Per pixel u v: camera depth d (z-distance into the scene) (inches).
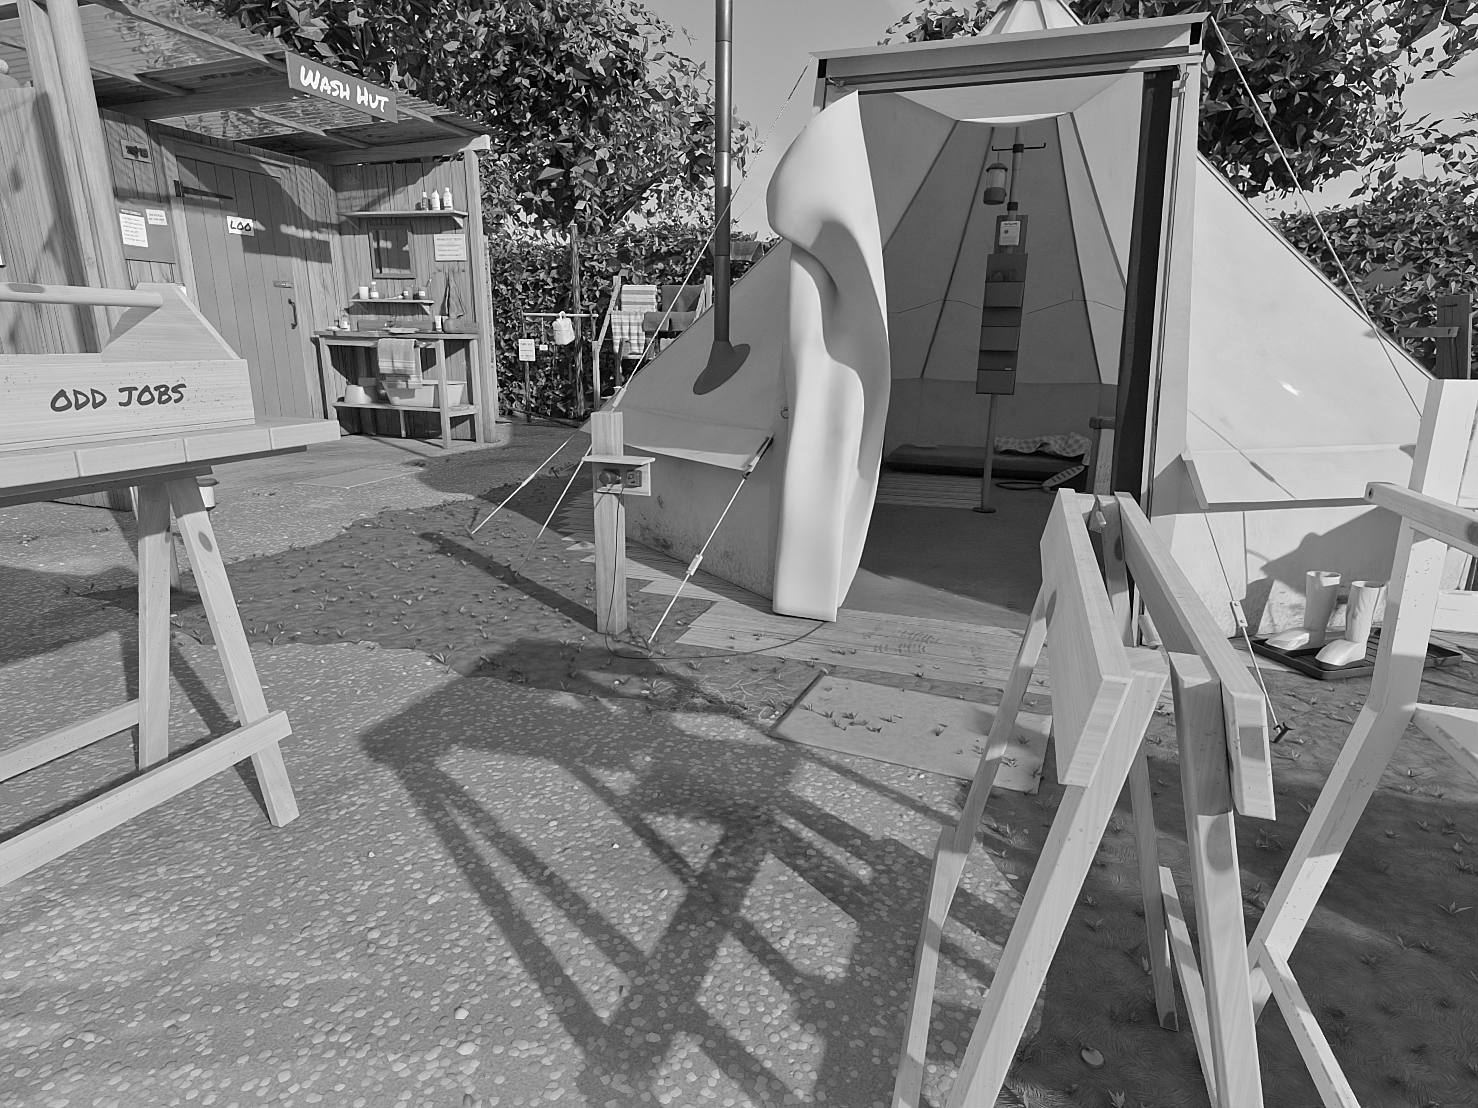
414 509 170.55
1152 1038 45.40
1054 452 212.49
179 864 58.51
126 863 58.62
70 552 134.78
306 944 51.11
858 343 102.49
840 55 96.12
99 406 43.90
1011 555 142.05
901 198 126.94
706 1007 46.68
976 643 101.50
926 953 39.60
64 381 42.26
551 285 332.34
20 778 69.29
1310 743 78.52
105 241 104.39
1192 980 38.44
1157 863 44.03
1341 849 36.68
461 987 47.89
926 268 206.83
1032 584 125.72
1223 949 20.99
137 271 212.56
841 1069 43.00
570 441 276.92
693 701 84.55
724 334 130.08
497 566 131.15
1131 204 107.99
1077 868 21.64
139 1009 46.44
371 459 232.42
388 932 52.12
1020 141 159.06
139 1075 42.49
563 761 72.57
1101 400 233.49
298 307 256.70
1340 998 48.58
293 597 114.86
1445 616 33.03
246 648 61.65
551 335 337.40
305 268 258.90
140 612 62.06
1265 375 107.89
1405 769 74.29
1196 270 118.85
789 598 108.34
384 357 248.89
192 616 106.90
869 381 102.58
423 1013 46.11
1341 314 119.13
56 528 150.18
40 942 51.37
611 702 84.10
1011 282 162.13
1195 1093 42.28
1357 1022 46.96
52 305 157.27
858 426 103.45
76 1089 41.79
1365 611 94.25
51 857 48.71
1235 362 108.22
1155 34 87.38
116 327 53.61
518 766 71.65
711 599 116.38
